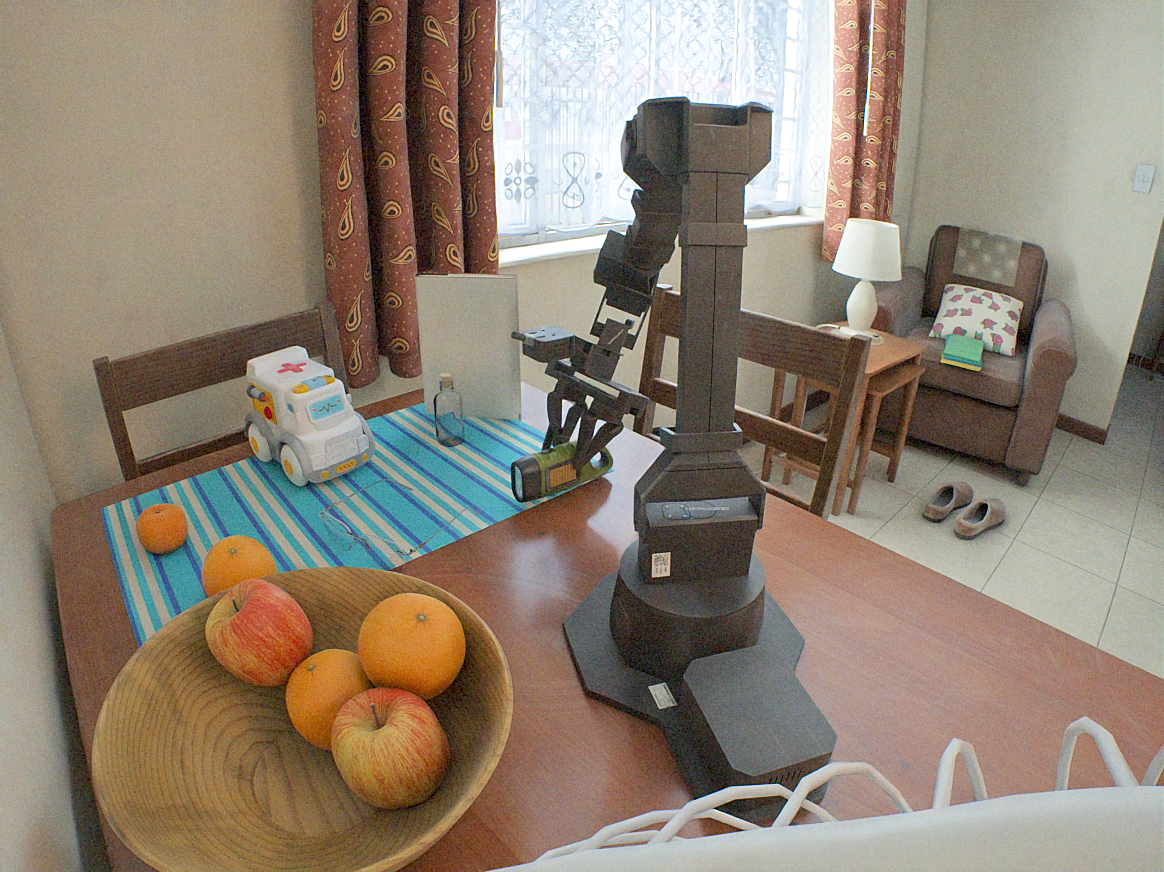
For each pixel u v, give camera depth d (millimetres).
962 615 608
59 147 854
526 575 676
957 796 420
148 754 376
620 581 550
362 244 1146
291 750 452
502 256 1623
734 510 529
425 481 842
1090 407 2696
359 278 1163
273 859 346
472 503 797
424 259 1333
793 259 2471
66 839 351
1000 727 475
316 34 963
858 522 2131
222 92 1011
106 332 1019
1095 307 2552
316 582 519
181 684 437
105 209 945
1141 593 1704
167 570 651
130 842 281
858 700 519
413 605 439
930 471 2448
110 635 551
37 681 448
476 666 462
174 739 405
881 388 1982
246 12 977
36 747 374
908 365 2188
